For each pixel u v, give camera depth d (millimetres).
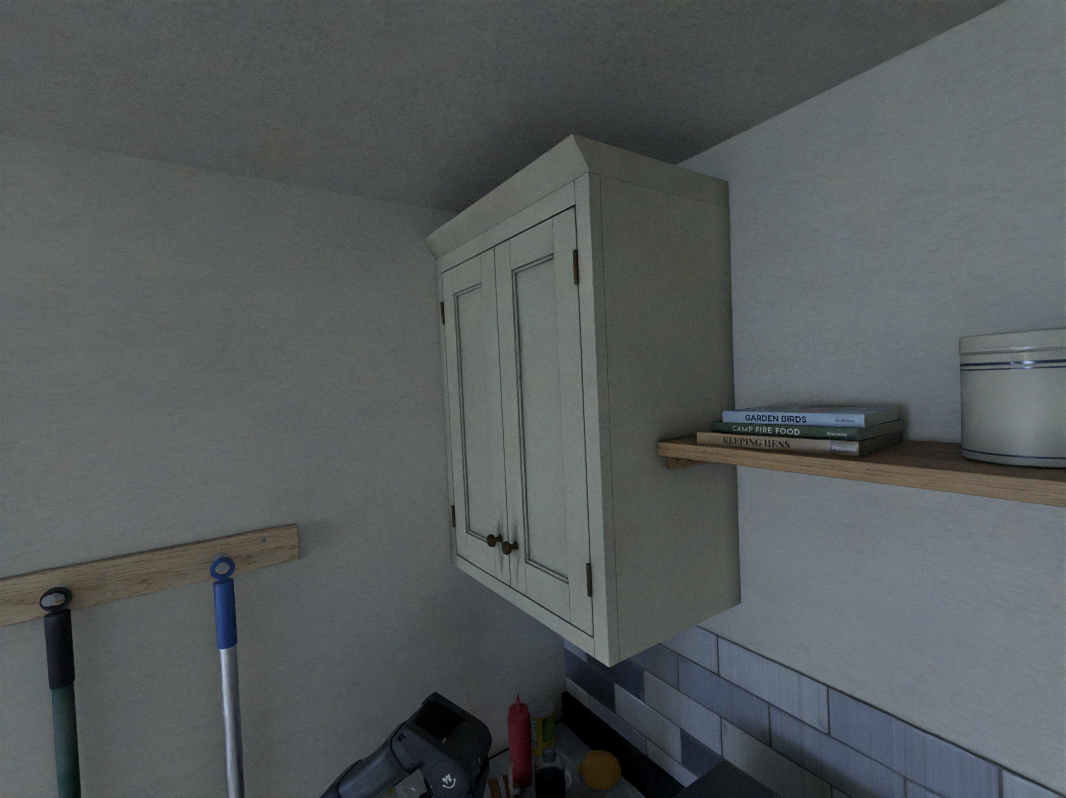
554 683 1363
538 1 543
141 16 543
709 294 856
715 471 869
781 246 814
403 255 1115
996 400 494
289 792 994
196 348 901
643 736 1143
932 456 555
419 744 704
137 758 861
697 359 839
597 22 579
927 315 660
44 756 797
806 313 787
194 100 697
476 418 1047
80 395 815
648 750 1130
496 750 1261
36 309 786
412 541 1131
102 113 721
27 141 780
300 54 611
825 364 769
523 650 1305
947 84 631
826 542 784
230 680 833
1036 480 432
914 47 657
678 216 809
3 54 596
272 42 589
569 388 766
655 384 781
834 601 780
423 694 1149
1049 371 465
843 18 595
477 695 1229
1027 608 600
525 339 874
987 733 639
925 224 656
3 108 702
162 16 544
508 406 920
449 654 1185
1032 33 569
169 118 739
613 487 732
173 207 881
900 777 716
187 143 813
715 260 864
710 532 862
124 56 604
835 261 748
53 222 796
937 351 654
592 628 756
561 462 808
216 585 823
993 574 623
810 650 816
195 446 901
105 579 819
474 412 1053
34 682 789
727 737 952
